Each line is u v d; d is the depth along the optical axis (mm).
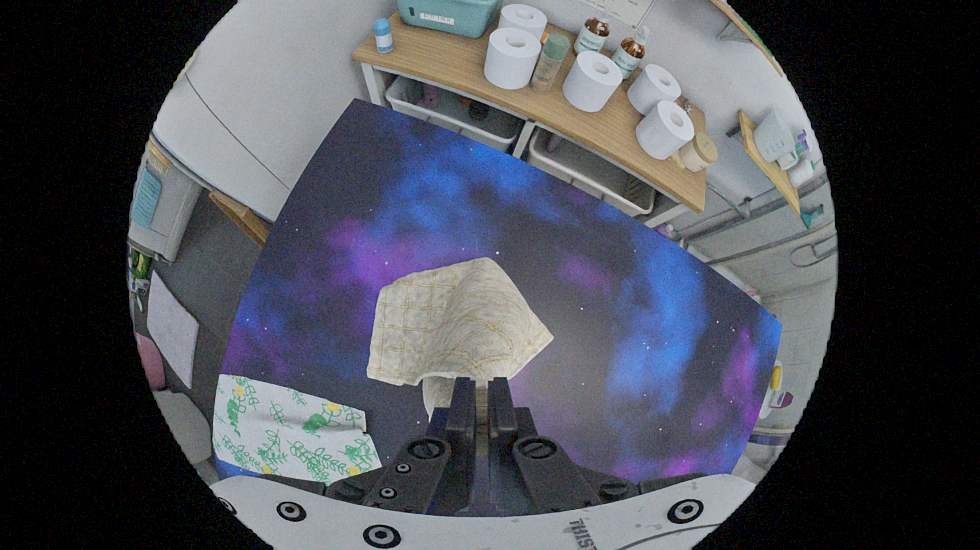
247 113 433
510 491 60
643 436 458
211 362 1092
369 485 52
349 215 474
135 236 647
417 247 477
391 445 414
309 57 516
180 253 1159
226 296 1176
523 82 584
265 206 639
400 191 491
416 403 433
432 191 497
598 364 475
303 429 379
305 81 556
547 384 460
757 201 836
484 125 981
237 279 1201
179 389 991
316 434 379
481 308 232
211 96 306
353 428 389
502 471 62
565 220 515
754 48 326
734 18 212
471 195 503
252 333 416
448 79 587
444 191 499
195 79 230
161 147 341
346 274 456
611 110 622
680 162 623
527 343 454
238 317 417
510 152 983
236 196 515
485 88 591
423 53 596
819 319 736
